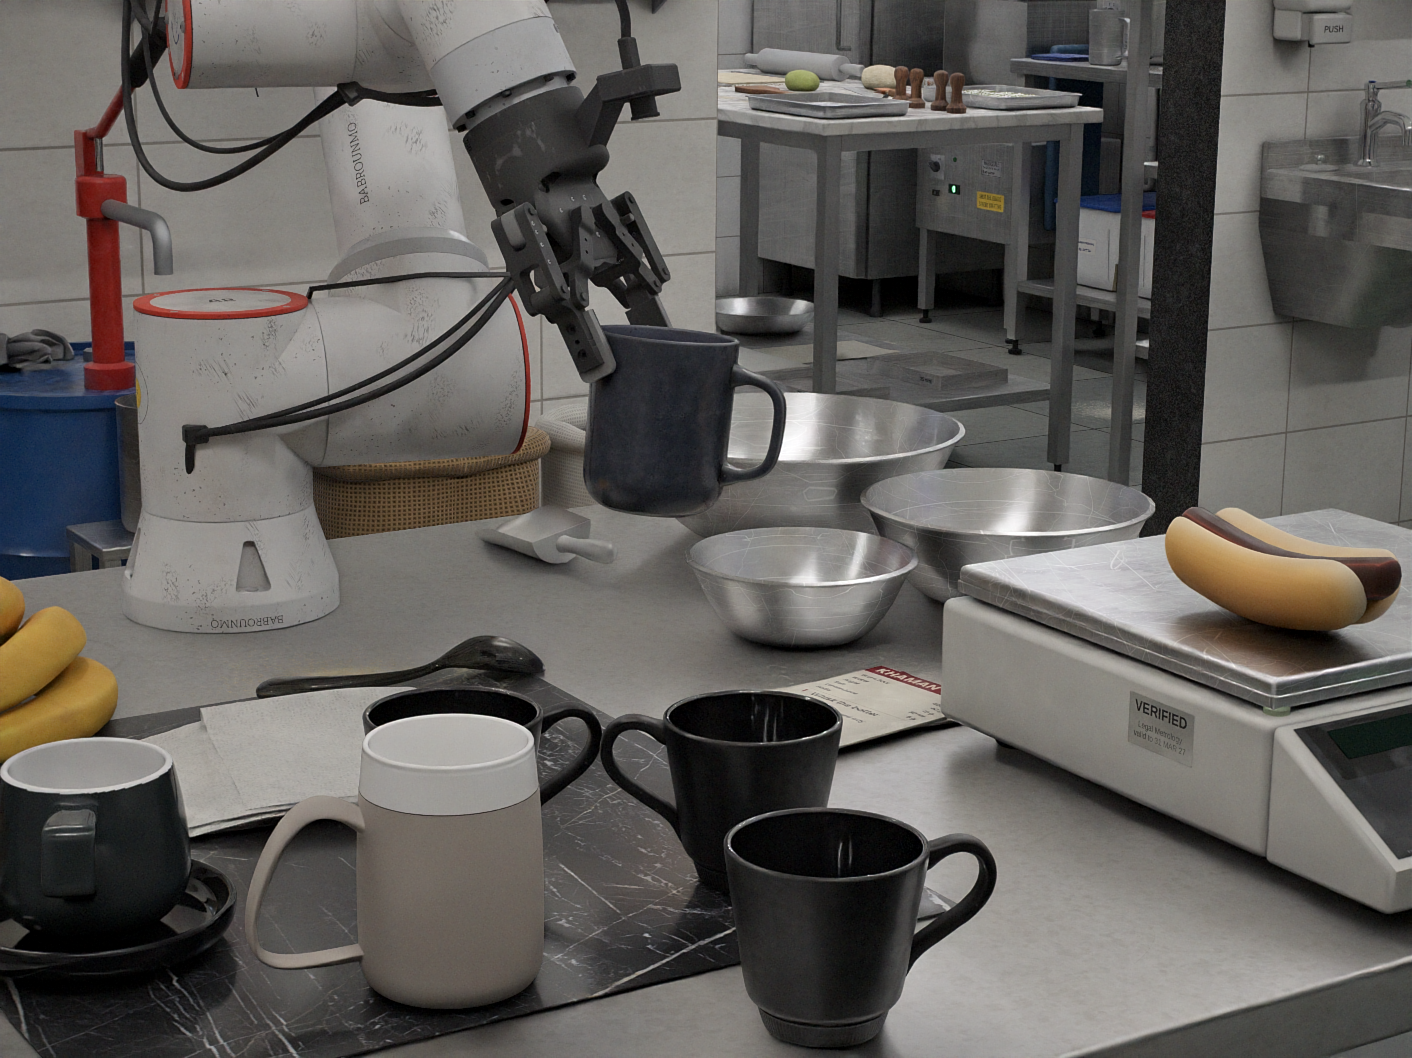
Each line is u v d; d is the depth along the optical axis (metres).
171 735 1.489
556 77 1.508
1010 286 7.690
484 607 1.811
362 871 1.155
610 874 1.319
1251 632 1.389
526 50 1.489
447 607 1.810
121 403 2.980
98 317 3.087
